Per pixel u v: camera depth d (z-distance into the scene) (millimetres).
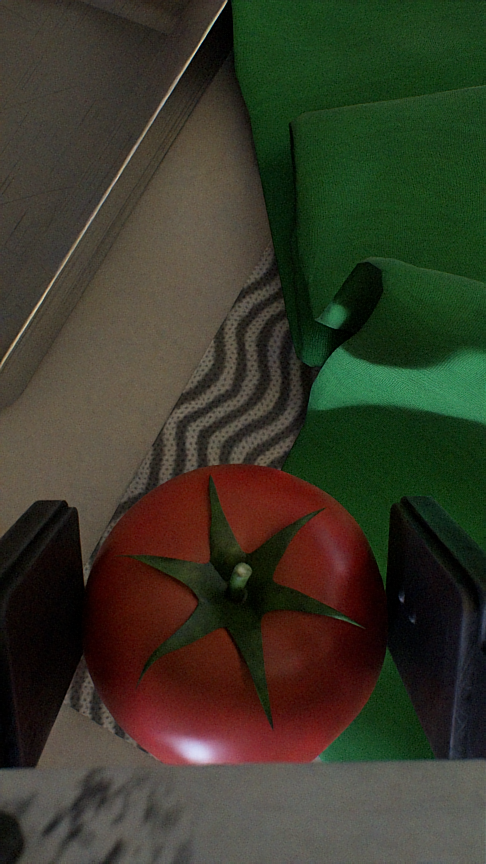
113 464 195
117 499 193
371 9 209
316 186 167
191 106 209
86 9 224
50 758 180
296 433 188
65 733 181
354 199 169
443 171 168
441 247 172
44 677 91
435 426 168
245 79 198
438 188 169
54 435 200
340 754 147
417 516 103
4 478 199
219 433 191
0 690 78
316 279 177
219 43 206
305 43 206
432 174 168
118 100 215
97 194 190
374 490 176
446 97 170
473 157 168
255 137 201
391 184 168
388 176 167
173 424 194
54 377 204
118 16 222
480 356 132
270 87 198
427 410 163
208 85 213
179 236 208
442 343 131
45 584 92
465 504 172
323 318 165
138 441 195
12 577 82
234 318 198
